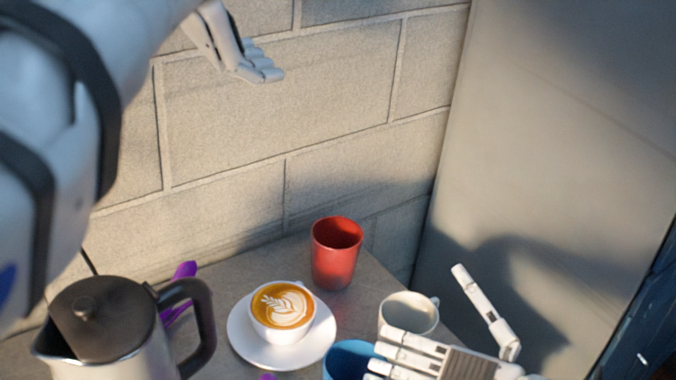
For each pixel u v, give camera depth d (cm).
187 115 79.0
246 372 78.8
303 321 79.1
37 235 21.3
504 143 101.3
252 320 79.3
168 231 87.8
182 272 81.0
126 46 28.6
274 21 79.0
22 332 80.7
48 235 22.5
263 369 79.5
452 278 123.8
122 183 78.5
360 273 96.3
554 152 92.7
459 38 102.8
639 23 73.2
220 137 84.3
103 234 80.9
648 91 75.3
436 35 99.0
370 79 95.6
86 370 52.9
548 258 99.9
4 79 24.6
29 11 25.5
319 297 91.3
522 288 107.2
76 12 27.0
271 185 95.4
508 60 95.1
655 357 147.2
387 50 94.2
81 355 52.4
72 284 59.5
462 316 124.4
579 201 91.1
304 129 93.1
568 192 92.5
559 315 101.0
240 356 80.9
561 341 102.1
